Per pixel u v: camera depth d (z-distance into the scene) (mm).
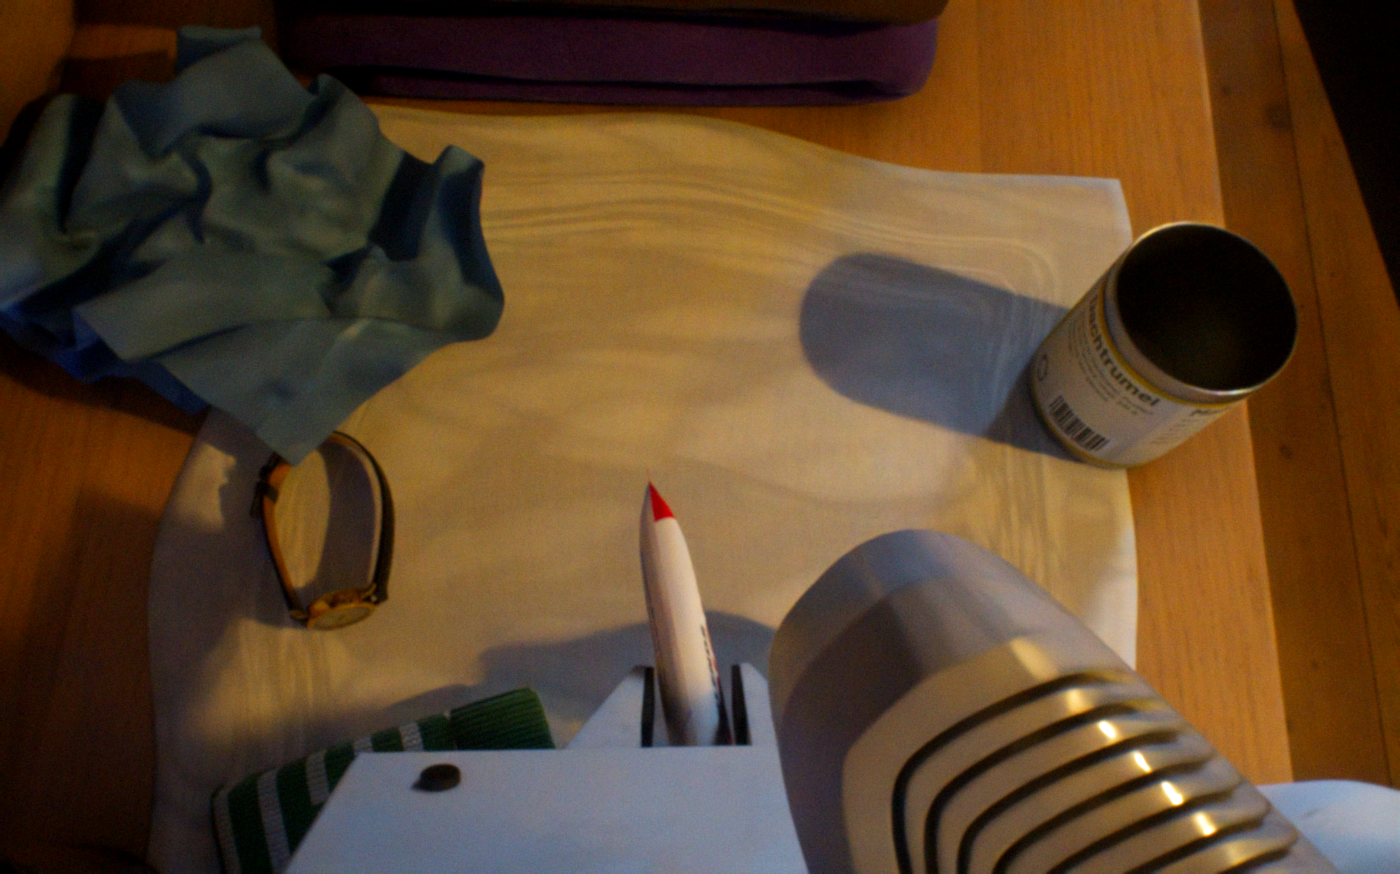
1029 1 535
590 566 424
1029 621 85
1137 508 454
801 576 430
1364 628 1384
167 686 395
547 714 405
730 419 449
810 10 445
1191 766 90
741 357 459
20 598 401
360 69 475
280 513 419
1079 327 416
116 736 389
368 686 402
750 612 424
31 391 426
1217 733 426
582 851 152
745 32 467
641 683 257
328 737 395
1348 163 1619
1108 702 85
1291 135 1626
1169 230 405
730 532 434
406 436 434
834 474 446
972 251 486
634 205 477
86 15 484
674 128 492
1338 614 1387
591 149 484
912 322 472
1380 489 1449
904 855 88
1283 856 90
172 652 399
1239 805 89
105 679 395
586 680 410
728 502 438
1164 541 450
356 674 403
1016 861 85
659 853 151
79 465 419
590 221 473
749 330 463
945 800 85
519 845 153
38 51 449
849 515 441
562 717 405
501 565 421
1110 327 392
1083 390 421
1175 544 450
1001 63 522
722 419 449
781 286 471
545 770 175
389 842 155
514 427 439
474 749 376
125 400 429
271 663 401
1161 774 87
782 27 468
